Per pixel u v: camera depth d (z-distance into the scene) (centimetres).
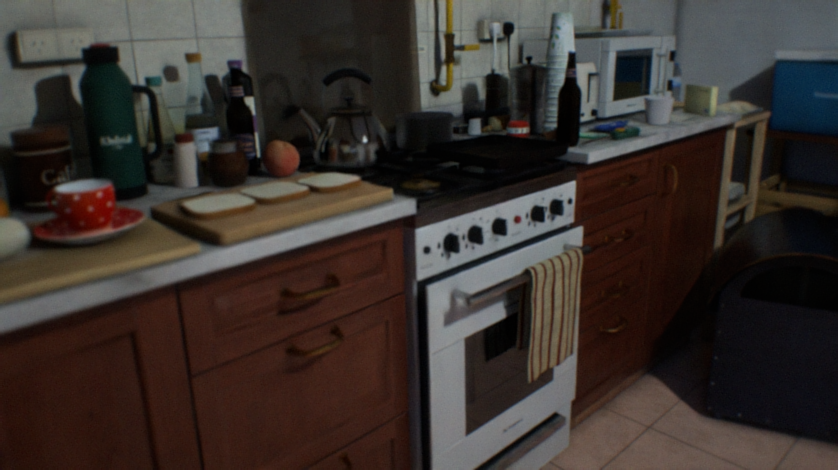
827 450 183.3
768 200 259.4
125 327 89.7
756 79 283.2
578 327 178.5
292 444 116.0
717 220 237.3
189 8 143.8
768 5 272.5
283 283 107.1
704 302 239.8
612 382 199.7
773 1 270.6
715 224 232.2
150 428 95.8
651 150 187.3
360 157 148.4
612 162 173.4
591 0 250.4
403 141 169.9
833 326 175.7
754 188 254.9
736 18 283.4
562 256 145.9
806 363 181.8
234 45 152.9
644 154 184.8
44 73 126.3
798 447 185.3
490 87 203.0
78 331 85.4
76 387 86.7
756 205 263.3
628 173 180.3
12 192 125.5
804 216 202.5
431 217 125.7
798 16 264.9
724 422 199.2
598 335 187.6
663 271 210.1
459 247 129.3
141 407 94.6
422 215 123.9
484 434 148.3
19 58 120.9
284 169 138.3
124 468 93.8
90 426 89.1
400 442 135.5
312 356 115.1
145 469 96.7
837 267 171.4
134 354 92.2
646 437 193.5
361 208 113.1
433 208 125.6
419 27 192.0
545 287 142.5
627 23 273.3
